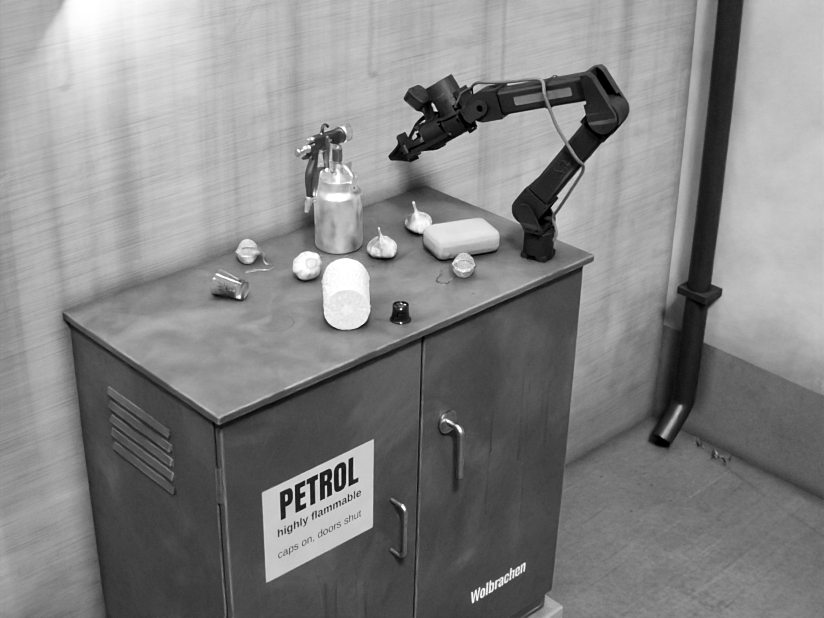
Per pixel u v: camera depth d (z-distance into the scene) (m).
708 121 3.544
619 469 3.872
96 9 2.286
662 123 3.621
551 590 3.374
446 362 2.527
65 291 2.454
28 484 2.545
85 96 2.335
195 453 2.264
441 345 2.499
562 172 2.579
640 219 3.707
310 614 2.512
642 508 3.697
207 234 2.647
